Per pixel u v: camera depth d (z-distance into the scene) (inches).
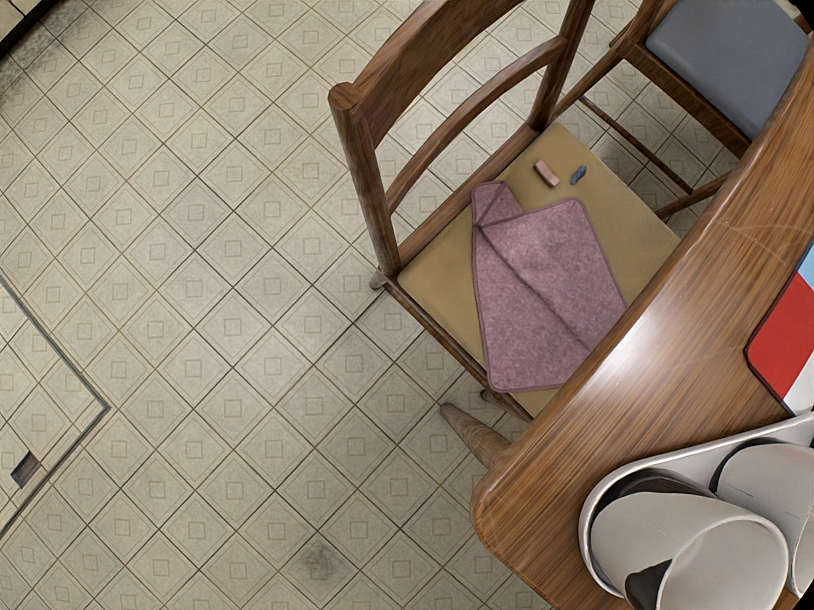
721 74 29.14
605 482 14.58
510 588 42.09
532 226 27.28
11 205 46.10
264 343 44.61
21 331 44.53
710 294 16.10
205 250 45.62
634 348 15.85
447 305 27.11
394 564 42.33
